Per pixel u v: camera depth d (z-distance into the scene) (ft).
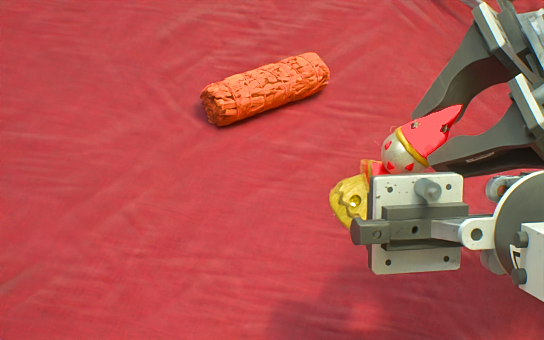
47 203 3.057
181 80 3.500
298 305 2.892
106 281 2.880
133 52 3.576
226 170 3.228
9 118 3.289
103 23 3.671
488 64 2.523
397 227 1.925
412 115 2.569
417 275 3.011
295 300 2.903
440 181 1.967
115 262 2.930
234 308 2.862
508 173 3.349
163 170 3.200
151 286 2.885
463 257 3.078
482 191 3.279
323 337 2.824
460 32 3.849
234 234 3.049
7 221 2.993
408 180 1.952
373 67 3.653
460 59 2.554
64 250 2.941
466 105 2.581
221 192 3.161
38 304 2.801
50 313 2.785
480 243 1.906
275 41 3.698
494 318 2.929
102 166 3.185
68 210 3.047
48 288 2.842
